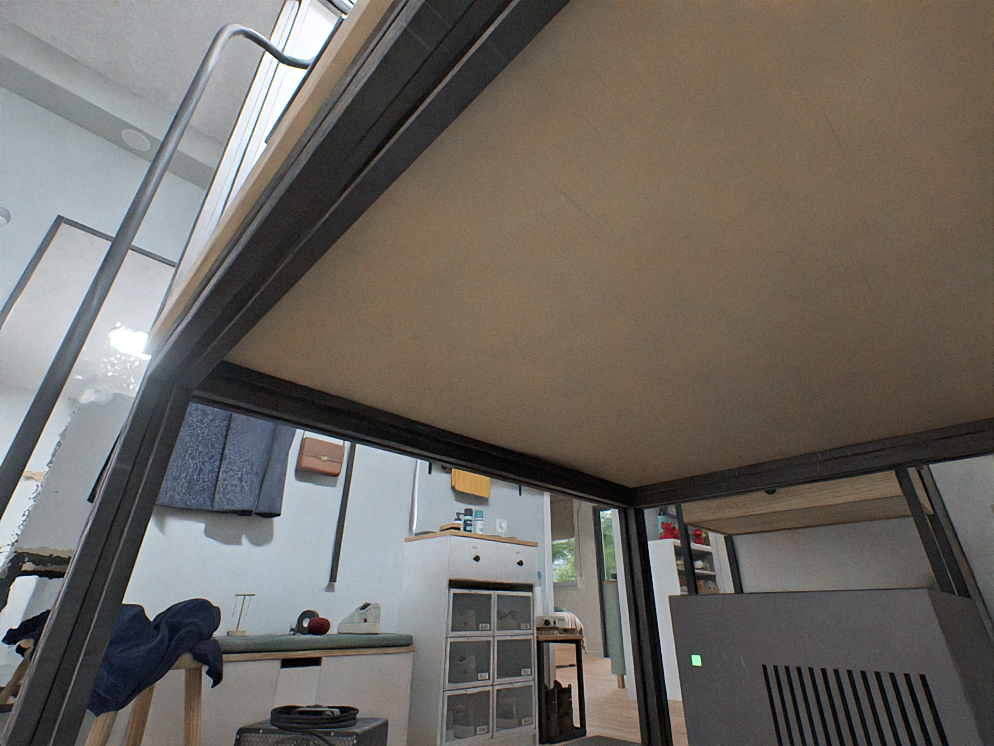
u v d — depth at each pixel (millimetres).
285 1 927
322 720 1064
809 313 515
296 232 356
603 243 419
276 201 316
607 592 4302
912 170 350
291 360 612
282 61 353
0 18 1776
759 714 444
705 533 4429
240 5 1747
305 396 673
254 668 1504
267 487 1921
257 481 1903
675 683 3446
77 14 1774
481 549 2296
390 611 2269
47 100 1898
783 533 1409
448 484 2759
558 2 213
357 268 450
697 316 520
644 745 990
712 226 401
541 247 424
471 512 2695
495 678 2135
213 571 1826
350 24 266
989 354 594
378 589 2262
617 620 4151
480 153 338
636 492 1192
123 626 1038
